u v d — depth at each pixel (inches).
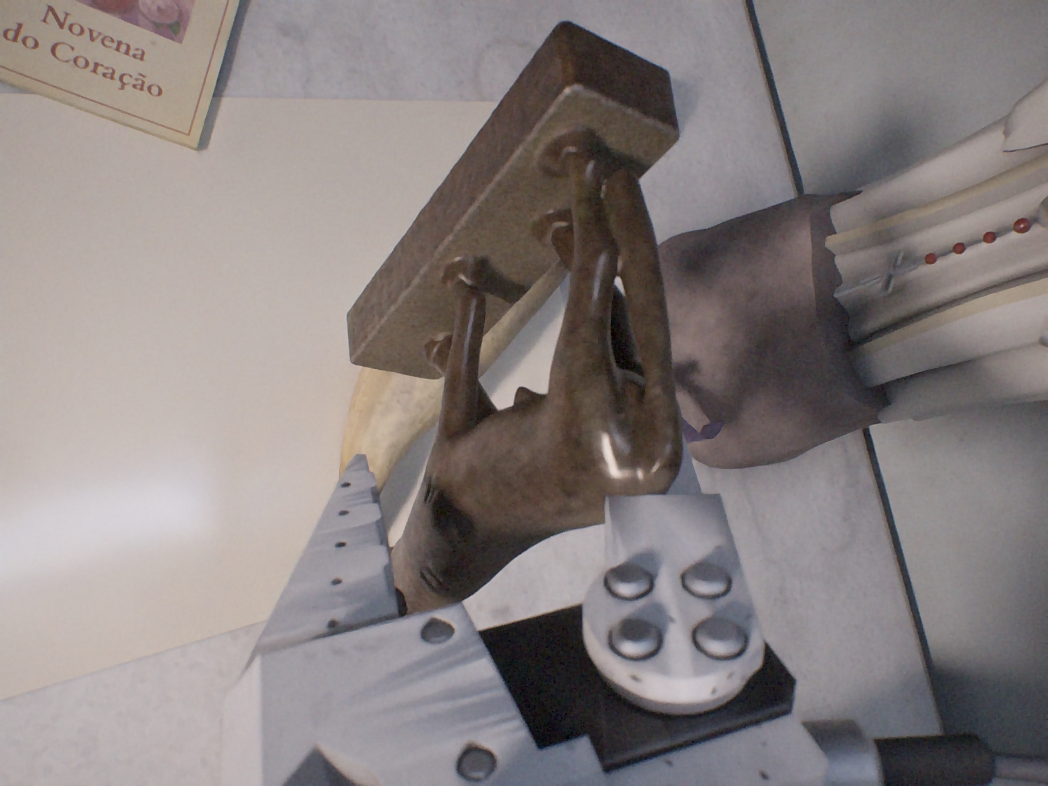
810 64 19.35
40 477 10.96
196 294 12.35
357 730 3.54
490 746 3.43
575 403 4.84
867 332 13.41
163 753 11.08
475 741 3.46
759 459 16.36
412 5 15.17
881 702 17.66
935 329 12.08
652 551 4.27
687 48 18.48
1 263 11.20
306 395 12.87
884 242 13.00
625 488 4.68
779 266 14.02
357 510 5.60
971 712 18.60
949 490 18.13
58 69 11.89
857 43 18.21
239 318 12.59
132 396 11.68
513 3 16.32
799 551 17.31
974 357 11.99
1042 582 16.70
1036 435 16.30
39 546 10.81
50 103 11.86
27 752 10.37
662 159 17.49
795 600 17.01
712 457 16.10
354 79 14.32
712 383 15.28
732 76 19.03
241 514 12.09
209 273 12.50
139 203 12.20
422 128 14.76
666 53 18.13
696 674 3.53
